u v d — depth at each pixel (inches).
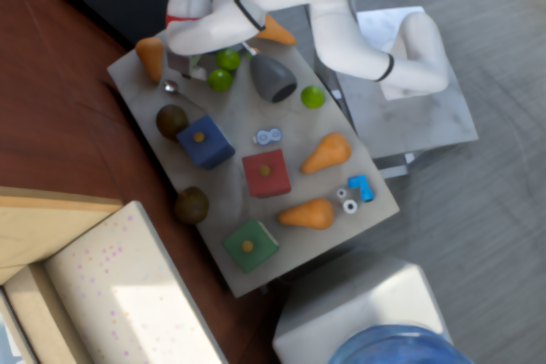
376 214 32.02
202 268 35.36
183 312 26.04
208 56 33.79
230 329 33.84
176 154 35.74
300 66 31.87
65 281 28.03
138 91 35.89
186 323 26.08
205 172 35.30
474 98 53.54
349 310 28.32
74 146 23.76
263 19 20.37
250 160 30.17
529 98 49.73
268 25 30.01
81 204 21.41
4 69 19.38
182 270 30.49
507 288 56.29
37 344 27.05
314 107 30.77
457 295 59.20
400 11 29.95
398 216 60.56
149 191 32.80
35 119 20.51
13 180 16.20
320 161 31.13
